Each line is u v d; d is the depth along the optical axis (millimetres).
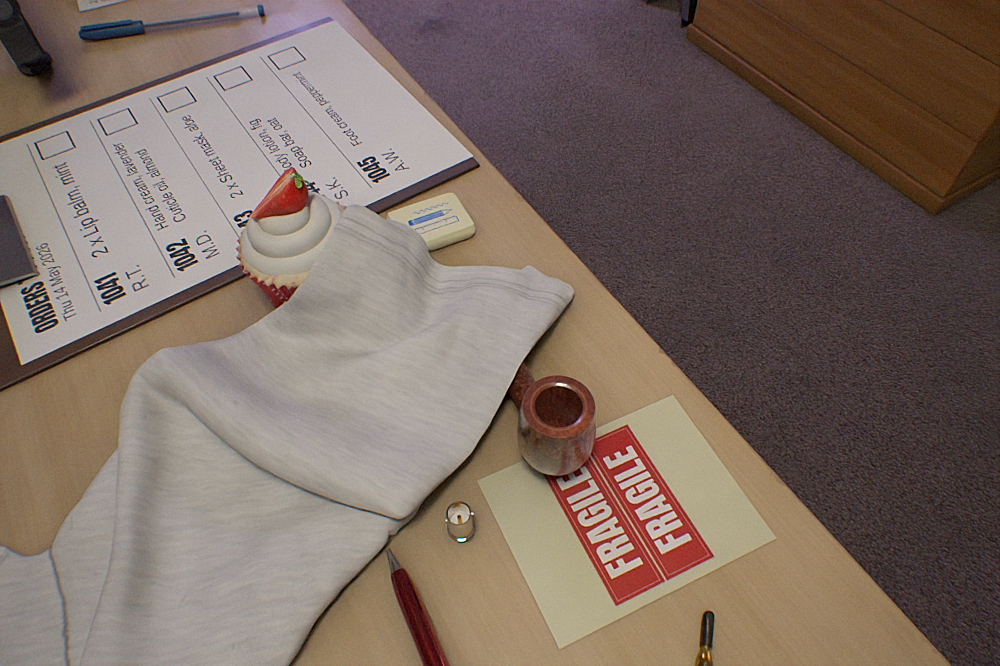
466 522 315
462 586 320
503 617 312
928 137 1584
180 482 340
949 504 1246
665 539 329
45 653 307
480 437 349
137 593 303
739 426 1347
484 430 351
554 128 1877
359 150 494
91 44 588
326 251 376
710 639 302
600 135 1855
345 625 312
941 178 1600
